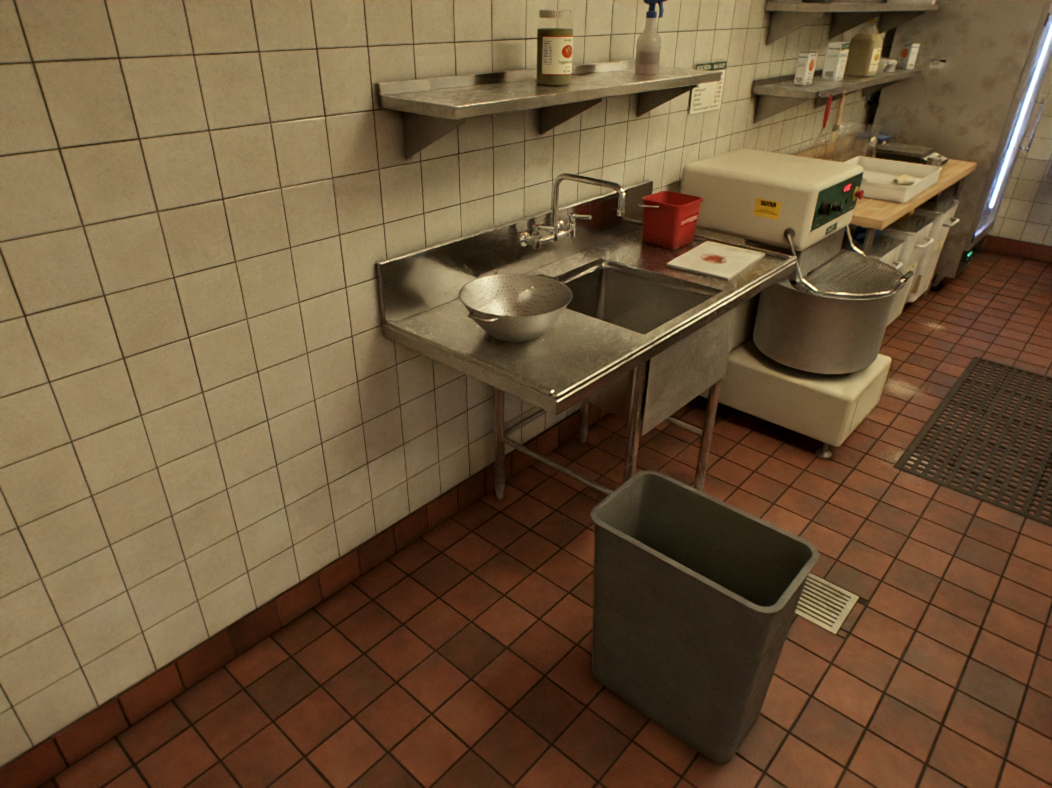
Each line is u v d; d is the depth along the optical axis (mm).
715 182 2968
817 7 3128
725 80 3232
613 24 2506
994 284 5119
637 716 2011
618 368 1938
